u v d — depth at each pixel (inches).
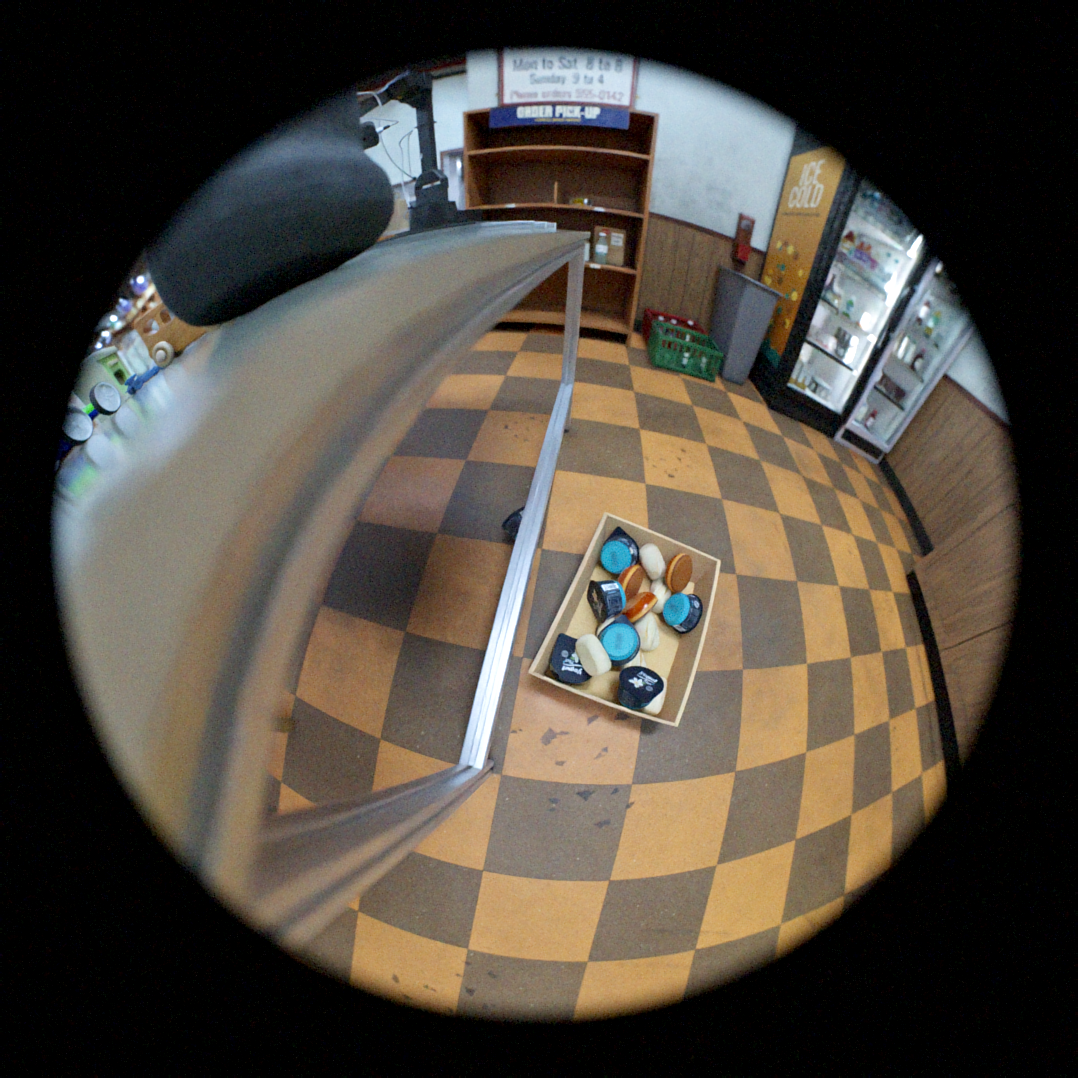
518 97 19.09
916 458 38.26
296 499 2.73
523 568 25.22
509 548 36.38
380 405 3.68
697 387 59.51
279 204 2.29
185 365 1.99
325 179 2.56
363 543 36.25
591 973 7.88
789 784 18.73
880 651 25.67
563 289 69.32
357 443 3.27
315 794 18.52
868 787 14.35
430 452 44.90
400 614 31.62
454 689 27.69
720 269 49.83
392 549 35.92
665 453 45.95
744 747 22.89
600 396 53.75
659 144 25.67
